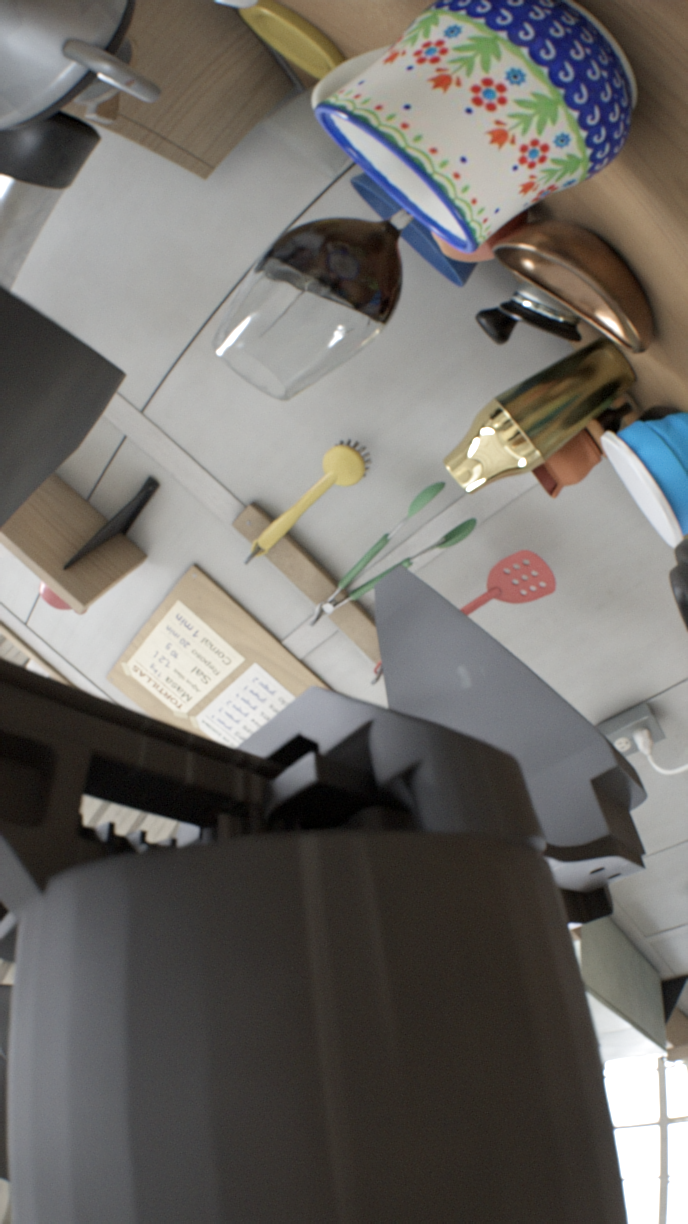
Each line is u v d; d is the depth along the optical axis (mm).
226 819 52
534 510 640
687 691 759
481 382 540
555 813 85
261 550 757
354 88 79
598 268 191
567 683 817
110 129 217
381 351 541
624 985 1140
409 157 91
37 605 966
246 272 491
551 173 96
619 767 79
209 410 638
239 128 308
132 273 500
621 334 265
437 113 78
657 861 1068
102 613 944
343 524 725
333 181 388
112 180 395
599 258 187
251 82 240
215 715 1051
